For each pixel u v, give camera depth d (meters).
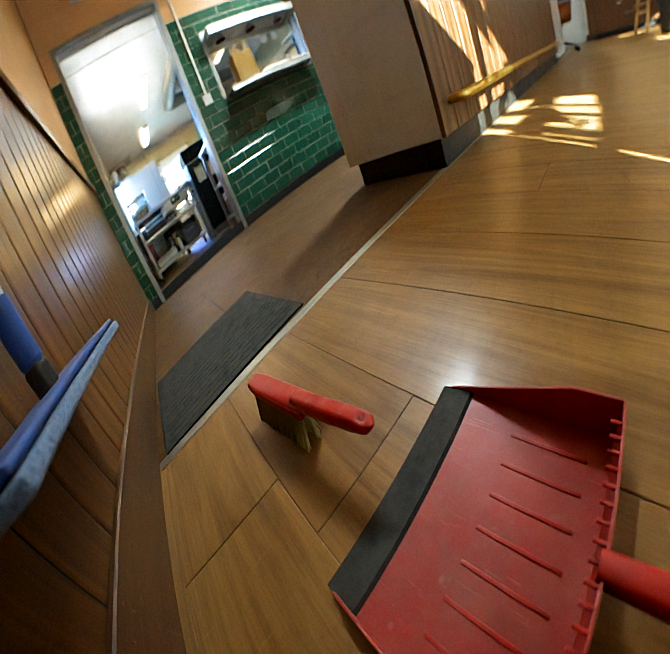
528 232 0.494
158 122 5.981
